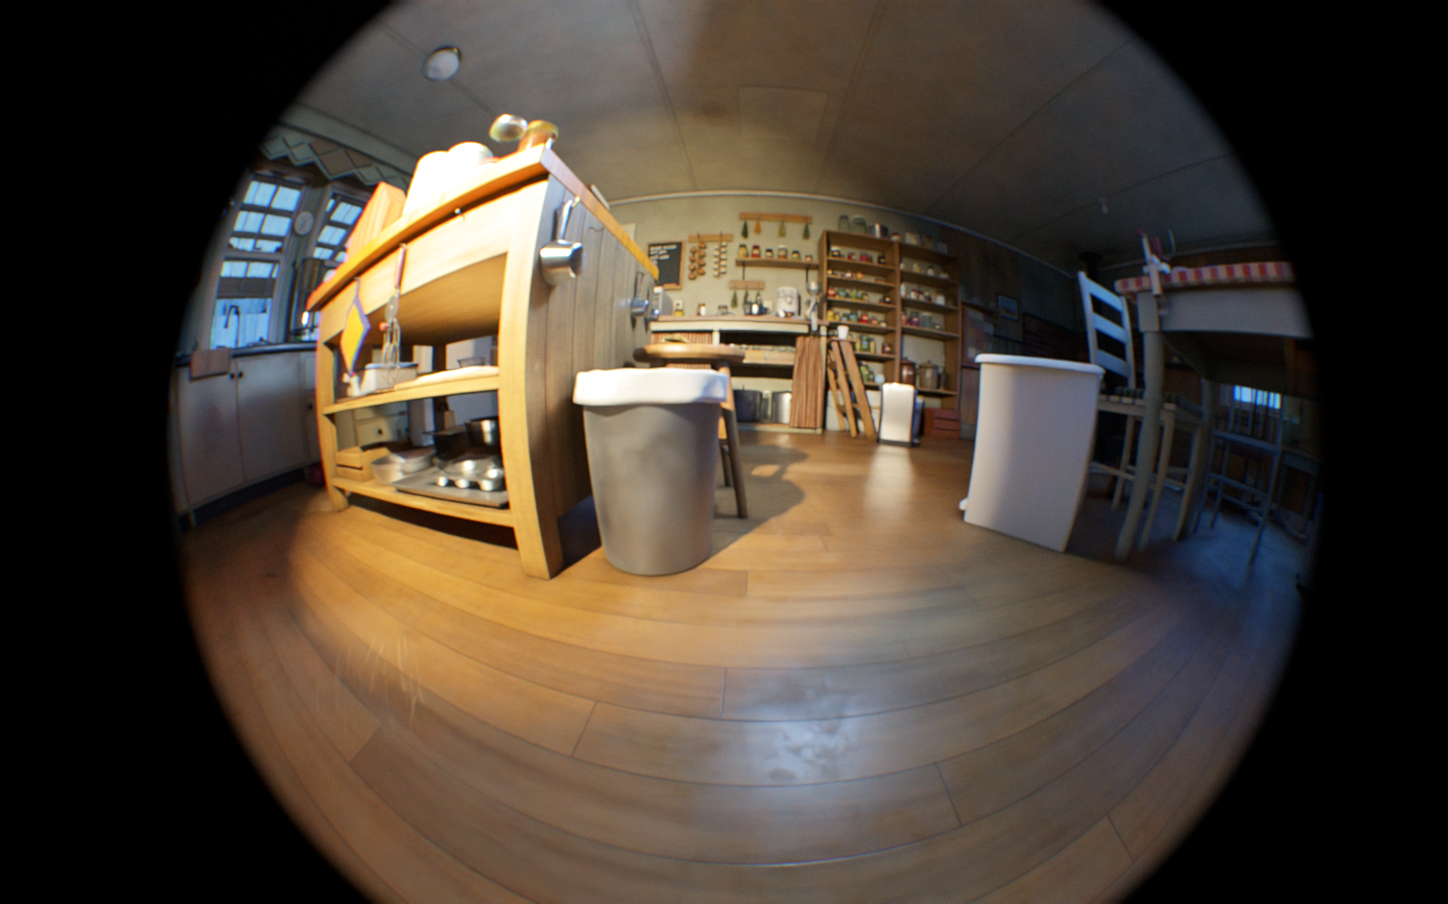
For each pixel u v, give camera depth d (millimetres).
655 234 2758
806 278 2843
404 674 210
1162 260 233
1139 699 135
